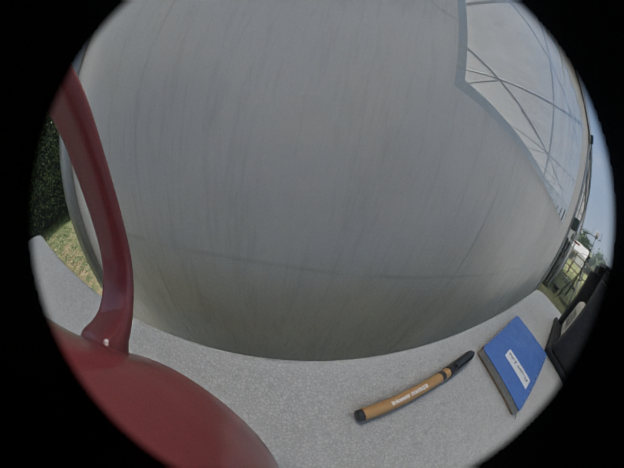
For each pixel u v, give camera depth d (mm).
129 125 134
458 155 208
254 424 53
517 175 232
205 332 347
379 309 342
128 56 76
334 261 265
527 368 55
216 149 177
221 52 124
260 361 98
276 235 236
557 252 646
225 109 159
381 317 360
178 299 285
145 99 125
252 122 171
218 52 124
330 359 458
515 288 543
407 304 351
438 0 86
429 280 322
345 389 89
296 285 281
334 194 219
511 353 85
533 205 282
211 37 110
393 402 71
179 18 78
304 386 87
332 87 163
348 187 216
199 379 68
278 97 162
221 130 169
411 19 115
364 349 445
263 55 137
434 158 209
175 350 78
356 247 258
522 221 301
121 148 144
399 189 224
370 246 260
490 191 242
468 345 121
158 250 227
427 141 197
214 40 114
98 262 223
